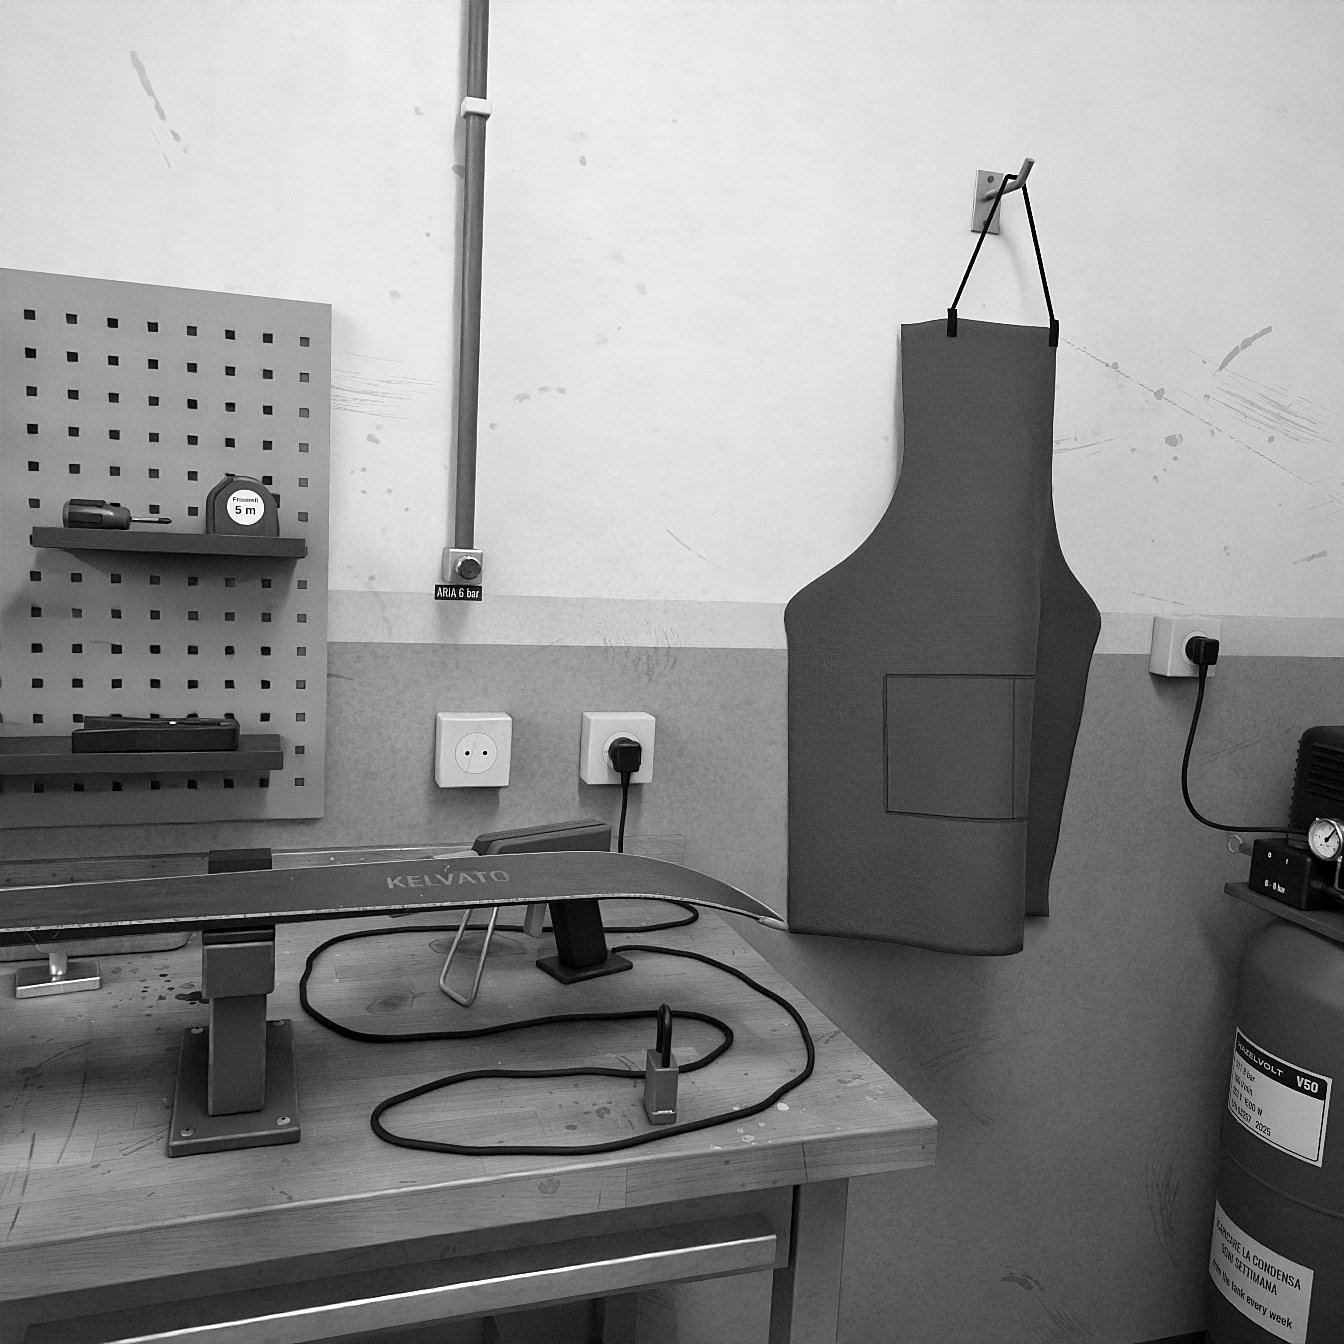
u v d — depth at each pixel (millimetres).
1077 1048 1872
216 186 1324
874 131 1551
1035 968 1825
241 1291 894
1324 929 1635
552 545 1498
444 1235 939
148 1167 883
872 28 1530
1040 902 1797
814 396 1578
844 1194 1051
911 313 1604
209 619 1370
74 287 1281
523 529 1483
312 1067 1042
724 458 1552
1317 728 1773
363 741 1460
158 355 1315
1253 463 1814
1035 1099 1860
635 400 1504
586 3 1417
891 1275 1823
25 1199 839
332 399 1392
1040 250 1650
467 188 1371
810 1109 1016
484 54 1353
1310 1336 1646
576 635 1524
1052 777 1771
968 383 1558
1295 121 1747
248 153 1329
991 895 1551
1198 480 1788
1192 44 1677
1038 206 1640
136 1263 819
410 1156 913
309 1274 910
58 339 1284
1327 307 1814
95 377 1300
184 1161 892
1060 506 1720
